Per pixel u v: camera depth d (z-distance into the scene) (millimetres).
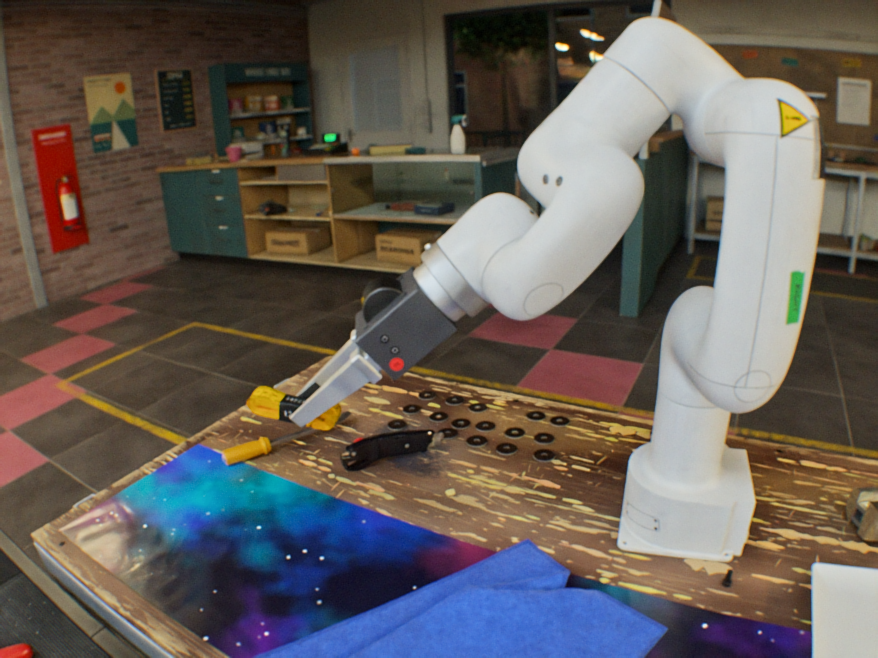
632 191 453
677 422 565
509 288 487
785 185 372
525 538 642
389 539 653
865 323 3176
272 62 6331
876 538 532
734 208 396
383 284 547
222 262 5380
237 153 4816
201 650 500
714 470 580
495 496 720
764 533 602
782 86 366
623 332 3270
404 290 545
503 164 3943
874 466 683
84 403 2748
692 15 4633
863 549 546
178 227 5436
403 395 991
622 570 580
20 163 4085
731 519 561
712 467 576
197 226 5280
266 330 3608
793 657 437
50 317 4177
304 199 5258
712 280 4110
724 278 416
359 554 631
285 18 6353
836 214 4588
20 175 4088
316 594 573
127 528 671
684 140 4752
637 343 3112
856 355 2767
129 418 2587
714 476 585
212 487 757
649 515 595
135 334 3680
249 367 3088
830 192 4555
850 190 4396
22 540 1741
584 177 450
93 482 2094
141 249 5305
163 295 4508
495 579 582
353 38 6439
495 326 3463
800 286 400
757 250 393
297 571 606
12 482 2073
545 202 496
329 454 829
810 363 2727
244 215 4933
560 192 461
